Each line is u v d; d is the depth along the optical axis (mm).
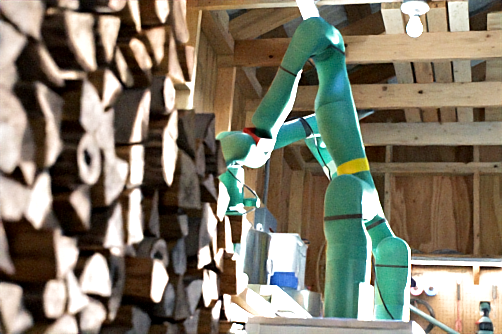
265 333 1700
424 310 5914
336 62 2075
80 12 1252
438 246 6123
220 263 1786
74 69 1122
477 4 5662
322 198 6432
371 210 1894
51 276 1028
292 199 6350
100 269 1241
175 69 1453
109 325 1347
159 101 1394
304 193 6385
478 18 5673
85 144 1114
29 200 1024
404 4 3693
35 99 1063
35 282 1057
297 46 2060
